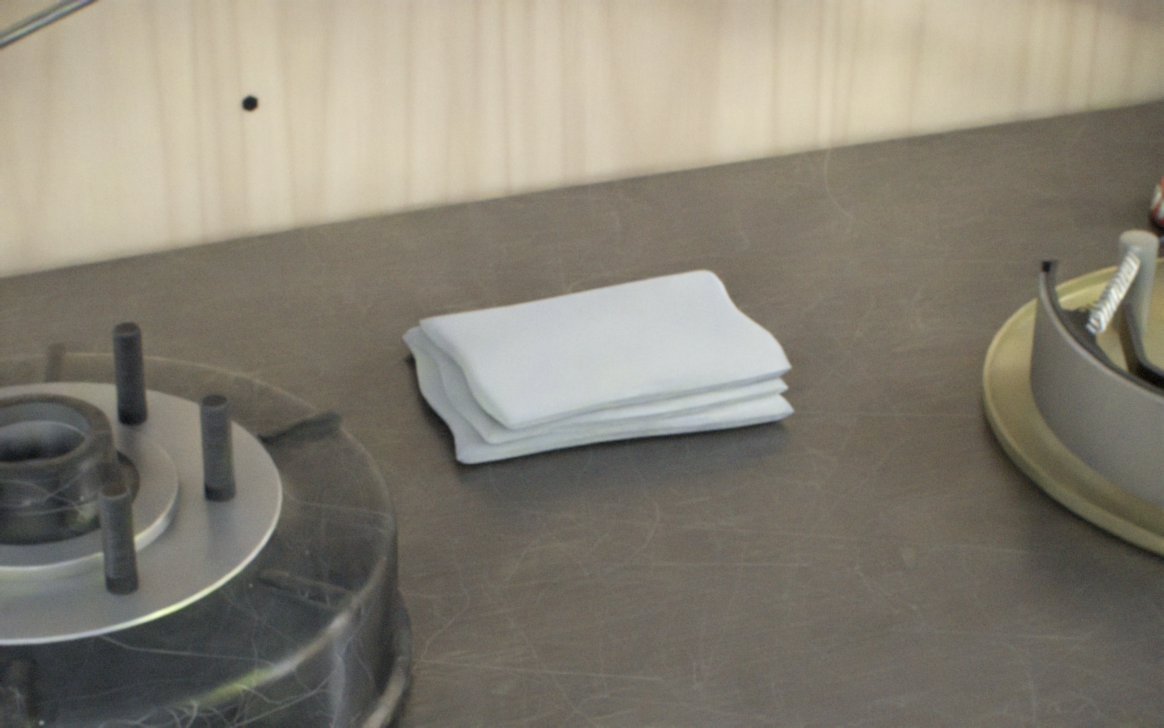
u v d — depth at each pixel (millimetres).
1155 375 1256
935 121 1577
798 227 1447
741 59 1514
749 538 1201
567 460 1253
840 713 1096
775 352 1287
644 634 1140
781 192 1481
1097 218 1461
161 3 1384
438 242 1430
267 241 1430
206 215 1451
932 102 1570
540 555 1189
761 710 1098
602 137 1509
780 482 1238
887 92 1556
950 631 1143
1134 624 1148
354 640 1046
